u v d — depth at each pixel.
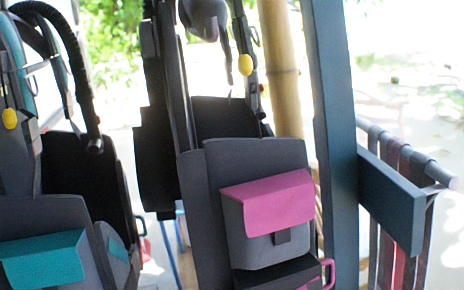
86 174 0.892
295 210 0.541
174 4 0.533
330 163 0.748
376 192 0.693
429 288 2.083
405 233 0.598
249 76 0.576
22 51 0.561
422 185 0.665
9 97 0.686
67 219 0.555
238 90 7.876
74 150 0.876
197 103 0.880
